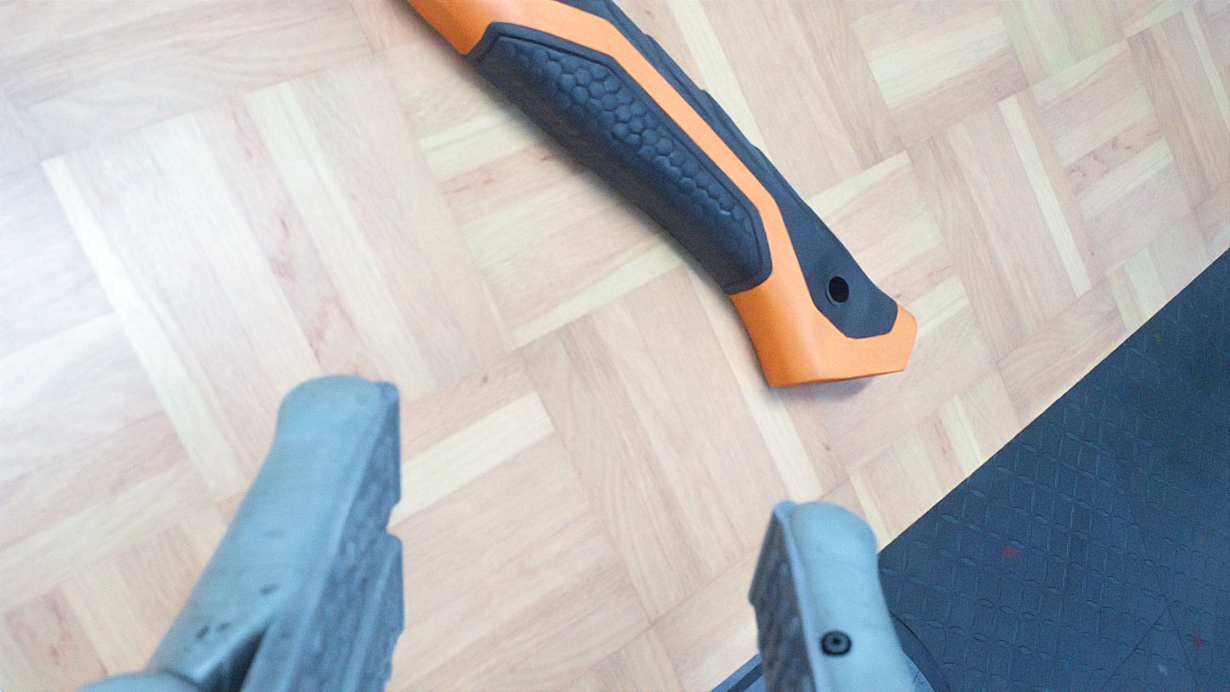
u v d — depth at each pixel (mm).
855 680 103
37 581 181
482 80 241
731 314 271
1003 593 1349
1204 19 429
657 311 259
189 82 206
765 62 289
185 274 201
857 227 299
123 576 188
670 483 254
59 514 184
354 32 226
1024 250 339
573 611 236
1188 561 1590
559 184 249
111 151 197
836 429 285
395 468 121
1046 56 361
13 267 185
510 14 218
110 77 198
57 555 183
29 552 181
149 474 193
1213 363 1701
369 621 119
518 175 243
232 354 204
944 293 315
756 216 245
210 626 85
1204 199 407
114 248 195
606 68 228
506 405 234
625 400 251
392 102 229
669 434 256
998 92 343
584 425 244
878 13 316
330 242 218
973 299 322
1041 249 344
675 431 257
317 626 88
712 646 255
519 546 231
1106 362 1534
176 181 203
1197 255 398
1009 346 328
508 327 237
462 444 227
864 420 291
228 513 200
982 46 342
